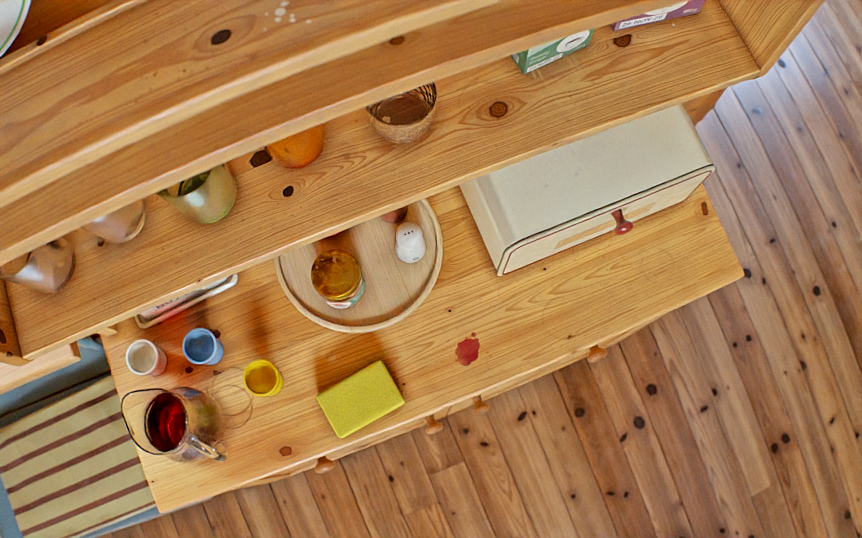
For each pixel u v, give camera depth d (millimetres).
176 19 509
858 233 1947
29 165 415
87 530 1348
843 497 1785
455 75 759
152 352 1018
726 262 1059
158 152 486
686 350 1888
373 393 1001
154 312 1038
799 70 2060
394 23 429
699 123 2023
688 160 930
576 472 1830
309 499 1830
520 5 504
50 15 515
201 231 729
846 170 1988
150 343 998
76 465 1370
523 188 926
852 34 2091
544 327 1045
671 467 1825
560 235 953
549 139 742
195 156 485
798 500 1790
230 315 1057
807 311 1901
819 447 1819
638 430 1848
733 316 1904
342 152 743
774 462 1816
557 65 760
